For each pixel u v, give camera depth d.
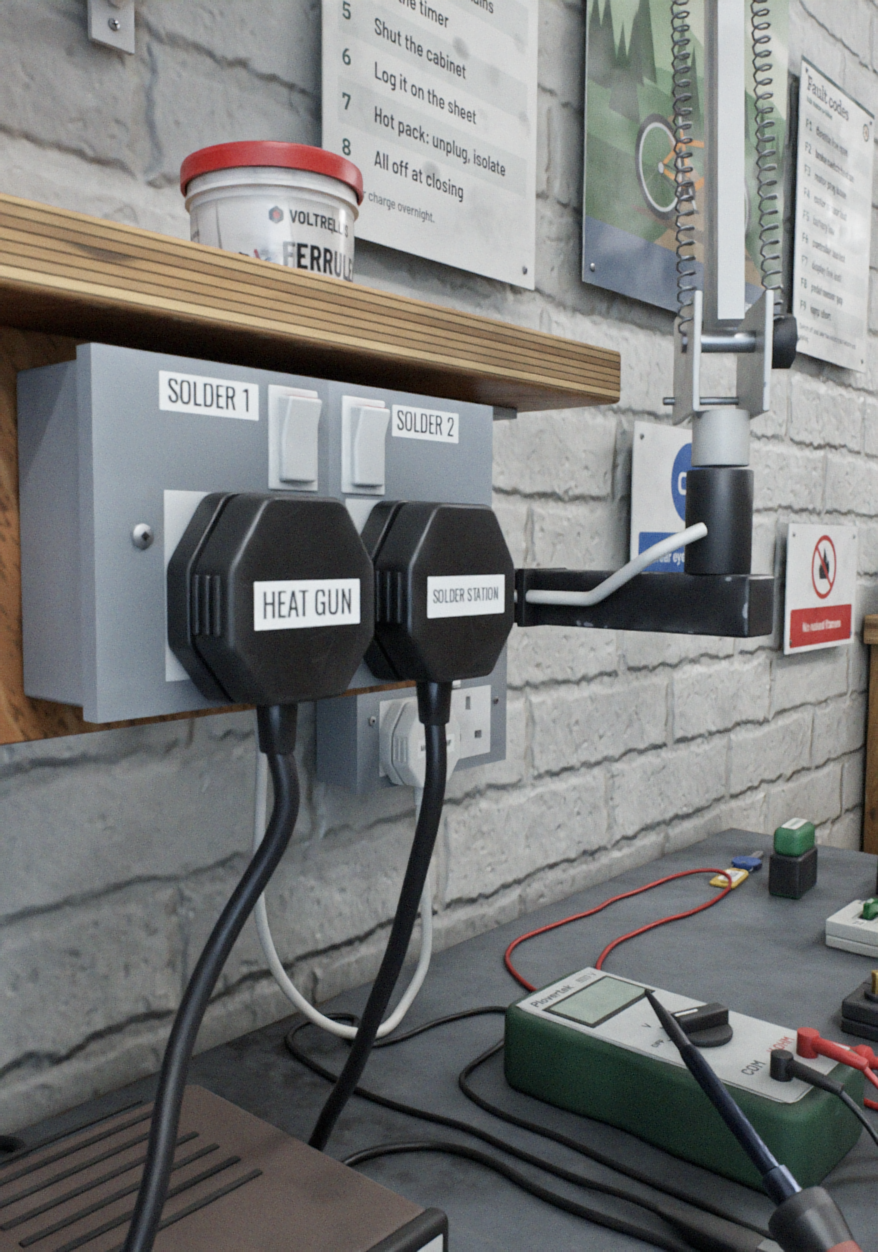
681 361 0.450
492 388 0.374
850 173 1.226
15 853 0.531
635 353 0.935
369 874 0.723
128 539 0.253
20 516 0.272
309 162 0.396
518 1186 0.486
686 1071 0.505
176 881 0.605
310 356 0.312
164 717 0.311
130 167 0.557
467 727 0.721
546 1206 0.472
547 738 0.868
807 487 1.222
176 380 0.260
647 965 0.742
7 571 0.273
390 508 0.306
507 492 0.812
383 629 0.298
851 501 1.325
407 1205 0.327
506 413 0.425
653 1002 0.417
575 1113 0.549
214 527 0.259
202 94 0.587
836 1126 0.493
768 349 0.418
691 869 0.962
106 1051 0.577
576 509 0.881
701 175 0.970
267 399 0.282
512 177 0.767
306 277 0.292
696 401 0.422
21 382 0.268
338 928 0.704
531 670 0.847
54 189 0.526
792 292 1.162
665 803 1.018
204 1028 0.626
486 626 0.316
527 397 0.397
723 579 0.431
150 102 0.564
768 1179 0.356
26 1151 0.354
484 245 0.748
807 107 1.130
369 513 0.312
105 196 0.547
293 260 0.401
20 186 0.514
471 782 0.799
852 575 1.300
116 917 0.577
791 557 1.164
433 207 0.707
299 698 0.263
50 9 0.520
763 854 1.004
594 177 0.844
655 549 0.431
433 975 0.723
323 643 0.268
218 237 0.402
